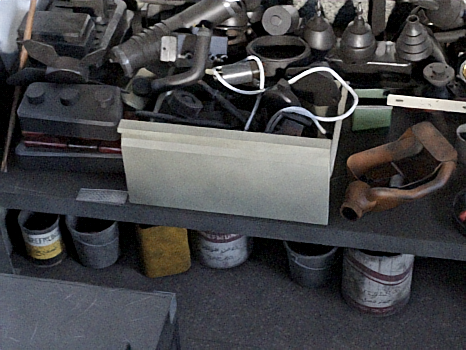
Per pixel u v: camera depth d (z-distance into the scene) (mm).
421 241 2154
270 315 2413
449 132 2394
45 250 2511
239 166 2122
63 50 2425
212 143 2109
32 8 2404
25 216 2531
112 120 2219
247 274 2508
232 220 2220
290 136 2069
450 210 2209
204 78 2496
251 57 2405
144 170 2184
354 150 2360
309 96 2385
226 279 2499
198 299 2456
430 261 2518
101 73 2467
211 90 2391
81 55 2427
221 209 2221
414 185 2189
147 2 2609
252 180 2143
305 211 2176
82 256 2521
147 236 2408
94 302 1877
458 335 2351
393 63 2487
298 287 2472
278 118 2321
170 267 2493
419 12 2592
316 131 2380
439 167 2183
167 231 2411
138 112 2322
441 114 2442
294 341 2355
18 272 2534
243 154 2105
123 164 2278
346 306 2425
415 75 2544
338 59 2507
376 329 2372
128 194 2281
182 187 2197
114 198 2272
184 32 2480
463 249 2146
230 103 2374
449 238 2150
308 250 2483
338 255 2543
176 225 2266
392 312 2400
